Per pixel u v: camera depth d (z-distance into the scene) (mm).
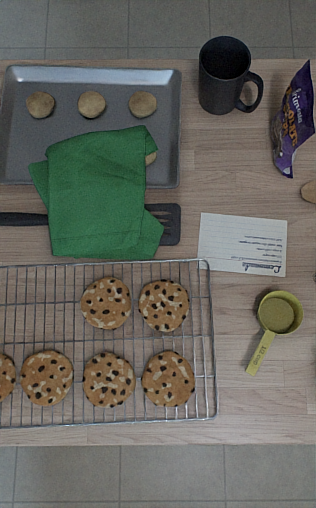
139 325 835
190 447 1486
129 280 855
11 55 1849
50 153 872
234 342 827
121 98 949
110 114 940
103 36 1872
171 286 823
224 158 917
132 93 952
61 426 776
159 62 972
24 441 785
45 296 829
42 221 866
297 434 789
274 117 911
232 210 890
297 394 805
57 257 866
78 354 822
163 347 807
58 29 1880
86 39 1869
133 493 1452
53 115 939
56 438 787
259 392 806
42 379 782
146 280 855
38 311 840
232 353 823
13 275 857
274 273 858
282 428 791
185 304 815
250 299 847
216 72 928
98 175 874
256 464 1474
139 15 1898
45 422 793
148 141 907
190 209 890
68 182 864
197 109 944
